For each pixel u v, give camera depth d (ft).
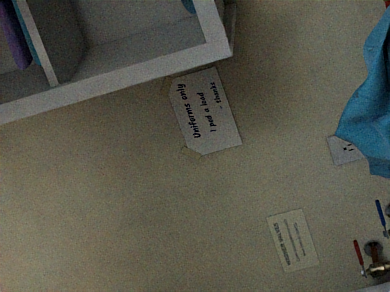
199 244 8.189
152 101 7.775
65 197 8.105
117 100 7.787
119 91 7.760
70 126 7.886
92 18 7.543
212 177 7.973
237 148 7.874
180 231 8.157
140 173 7.995
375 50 6.188
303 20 7.484
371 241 8.080
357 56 7.559
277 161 7.894
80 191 8.079
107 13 7.523
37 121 7.886
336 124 7.759
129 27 7.552
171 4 7.472
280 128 7.795
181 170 7.966
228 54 6.479
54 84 6.683
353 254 8.144
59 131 7.906
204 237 8.164
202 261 8.243
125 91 7.758
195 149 7.891
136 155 7.942
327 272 8.215
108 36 7.586
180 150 7.906
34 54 6.720
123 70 6.556
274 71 7.635
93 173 8.017
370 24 7.467
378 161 6.567
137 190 8.049
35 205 8.145
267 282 8.278
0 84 7.469
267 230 8.111
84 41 7.595
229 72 7.658
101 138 7.907
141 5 7.487
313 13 7.461
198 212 8.088
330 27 7.491
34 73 7.448
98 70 6.974
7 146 7.975
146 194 8.057
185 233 8.161
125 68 6.550
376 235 8.073
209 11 6.387
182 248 8.210
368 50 6.277
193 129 7.832
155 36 7.312
